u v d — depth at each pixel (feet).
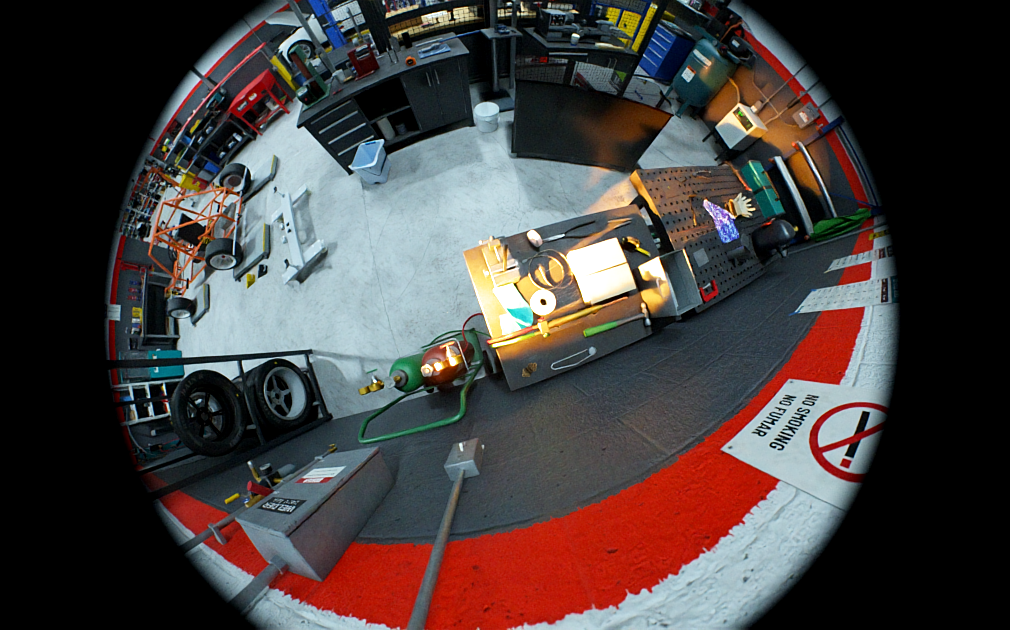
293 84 5.965
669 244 3.134
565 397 2.499
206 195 6.466
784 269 2.850
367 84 3.423
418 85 4.133
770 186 3.119
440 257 6.046
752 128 3.832
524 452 1.623
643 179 3.142
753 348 1.362
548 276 3.088
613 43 3.828
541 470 1.314
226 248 4.643
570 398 2.411
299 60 2.058
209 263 4.389
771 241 2.577
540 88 3.615
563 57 4.167
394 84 4.761
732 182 3.193
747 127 4.004
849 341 0.448
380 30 2.936
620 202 6.179
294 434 4.062
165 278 5.240
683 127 6.517
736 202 2.943
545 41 3.771
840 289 0.847
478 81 6.180
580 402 2.198
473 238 6.081
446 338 5.849
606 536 0.637
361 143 5.204
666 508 0.628
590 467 1.159
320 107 3.399
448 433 2.536
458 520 1.008
